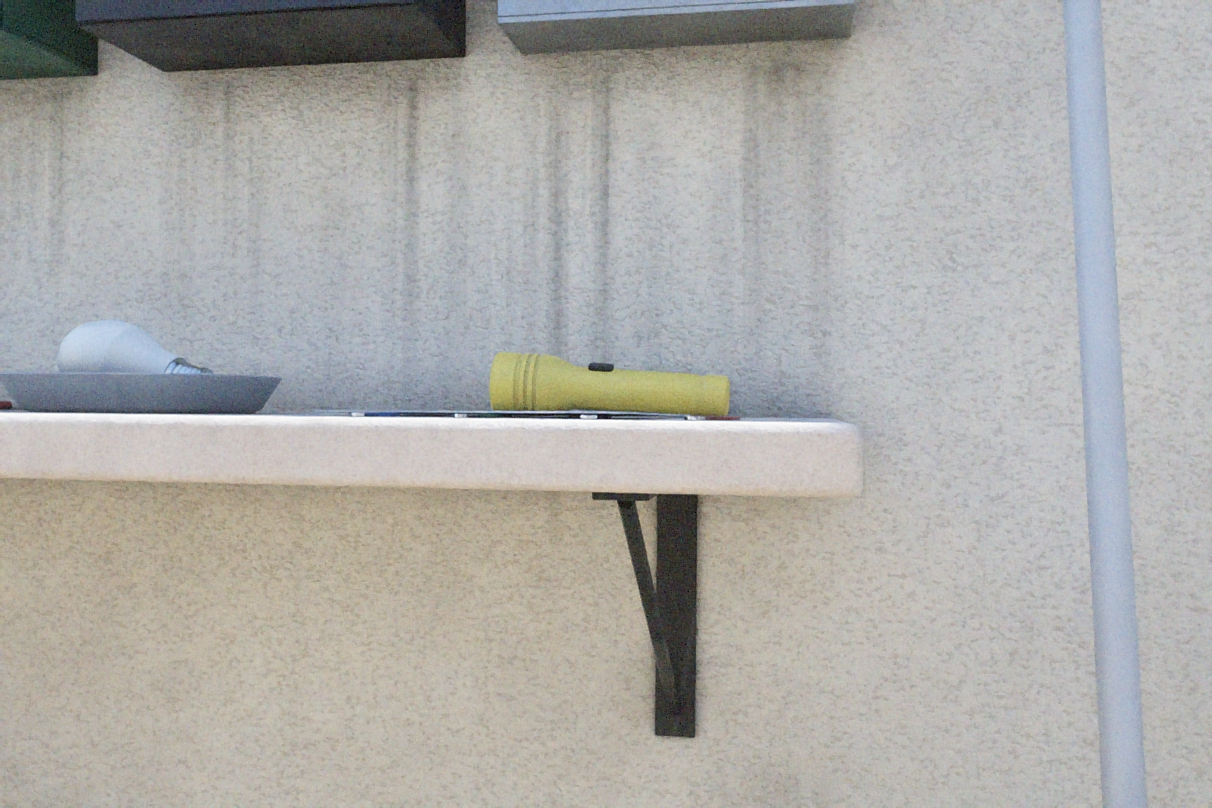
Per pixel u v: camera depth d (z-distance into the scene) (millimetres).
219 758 887
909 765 790
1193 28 761
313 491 874
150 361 708
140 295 903
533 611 841
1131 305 766
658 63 827
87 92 913
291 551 877
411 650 858
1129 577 623
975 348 785
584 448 529
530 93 845
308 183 877
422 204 860
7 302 925
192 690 891
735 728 813
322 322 874
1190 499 758
